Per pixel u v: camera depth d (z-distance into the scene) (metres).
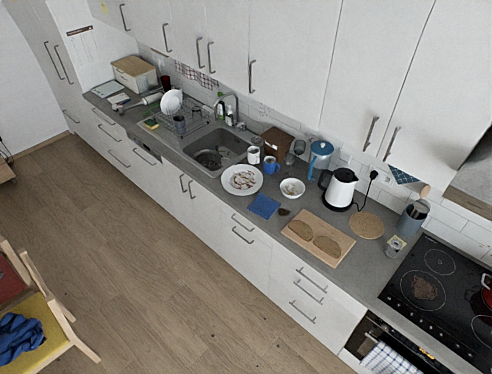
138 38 2.227
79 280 2.596
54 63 2.813
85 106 2.954
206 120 2.529
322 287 1.789
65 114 3.612
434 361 1.460
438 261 1.690
